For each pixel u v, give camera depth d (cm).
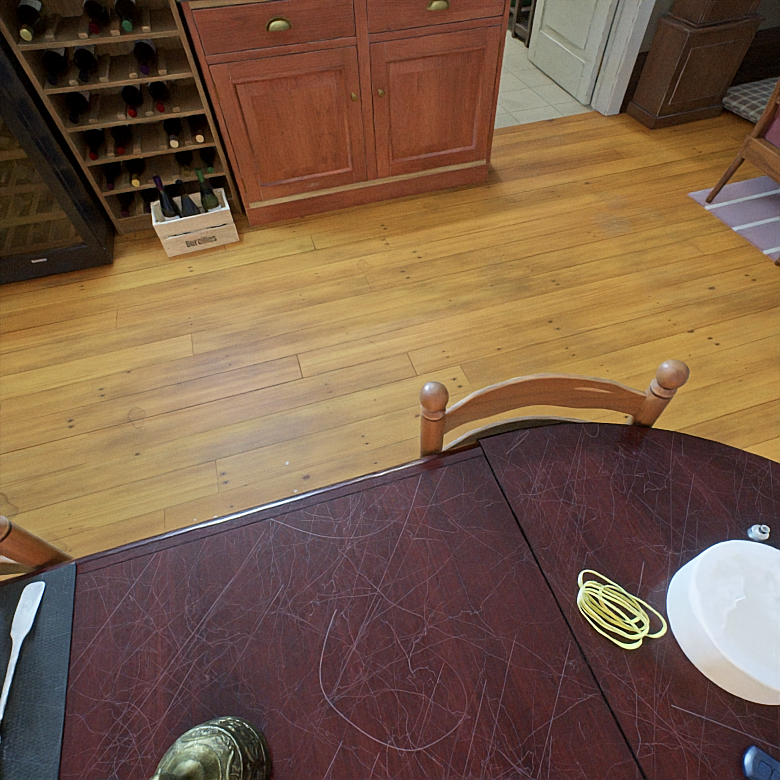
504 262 216.7
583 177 259.4
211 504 148.4
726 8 252.2
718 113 295.6
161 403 172.6
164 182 223.6
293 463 156.5
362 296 204.9
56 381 180.1
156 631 56.8
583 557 60.9
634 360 179.8
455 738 50.0
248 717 51.5
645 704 51.4
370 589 59.2
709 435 159.2
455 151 240.0
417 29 195.1
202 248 227.7
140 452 160.3
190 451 160.1
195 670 54.3
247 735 47.5
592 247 222.0
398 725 50.7
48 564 65.7
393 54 199.2
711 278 206.9
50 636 56.6
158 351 188.3
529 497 66.1
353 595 58.8
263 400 172.4
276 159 216.9
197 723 51.3
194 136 220.9
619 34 276.1
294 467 155.6
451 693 52.4
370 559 61.4
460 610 57.5
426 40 199.1
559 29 319.1
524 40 388.0
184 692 53.0
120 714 52.0
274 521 64.8
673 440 71.1
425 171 243.7
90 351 189.1
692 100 284.6
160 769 43.4
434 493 66.8
